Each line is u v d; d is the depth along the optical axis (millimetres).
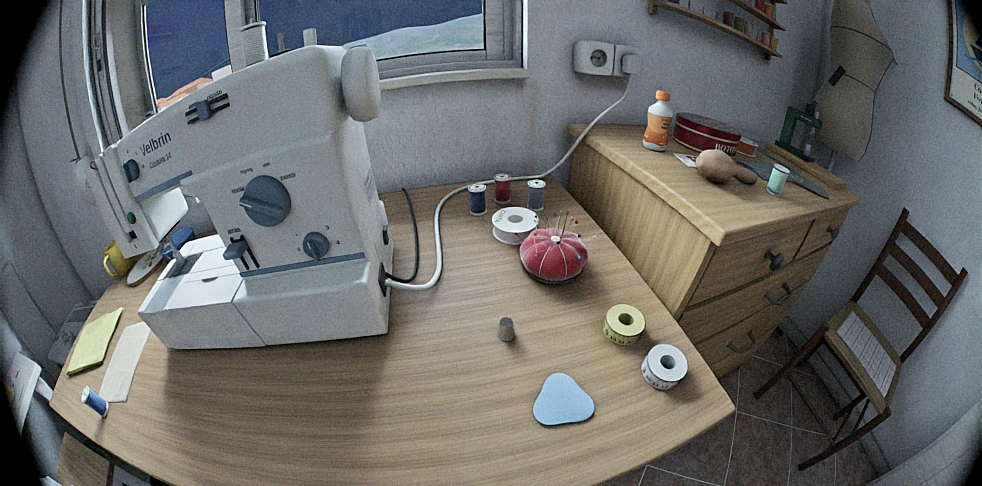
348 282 249
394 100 505
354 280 251
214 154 172
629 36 514
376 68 228
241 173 184
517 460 200
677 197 334
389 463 192
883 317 482
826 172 479
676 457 710
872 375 352
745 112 693
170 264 261
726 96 647
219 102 150
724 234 269
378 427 218
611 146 477
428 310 334
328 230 240
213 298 219
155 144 136
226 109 156
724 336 537
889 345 394
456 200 546
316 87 178
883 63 236
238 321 235
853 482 314
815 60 592
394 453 200
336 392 241
